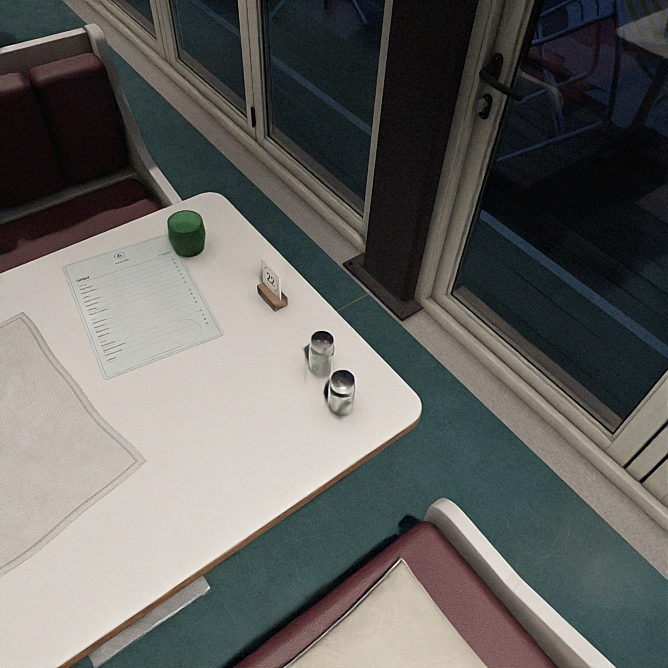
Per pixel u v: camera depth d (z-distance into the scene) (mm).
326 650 894
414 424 947
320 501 1618
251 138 2616
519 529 1590
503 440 1760
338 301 2088
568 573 1522
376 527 1578
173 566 783
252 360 1001
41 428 904
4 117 1433
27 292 1078
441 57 1415
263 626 1415
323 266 2196
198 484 857
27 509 823
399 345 1973
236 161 2588
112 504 833
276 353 1012
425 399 1842
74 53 1554
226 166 2561
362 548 1542
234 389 963
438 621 929
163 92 2925
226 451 892
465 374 1909
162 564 784
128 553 791
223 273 1128
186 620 1417
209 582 1473
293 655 969
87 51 1570
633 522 1616
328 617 1007
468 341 1943
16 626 730
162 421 920
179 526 817
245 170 2549
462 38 1366
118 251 1153
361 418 937
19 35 3240
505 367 1870
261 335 1036
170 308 1066
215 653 1375
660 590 1504
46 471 860
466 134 1539
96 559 785
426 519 1182
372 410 948
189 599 1435
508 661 975
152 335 1025
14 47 1469
